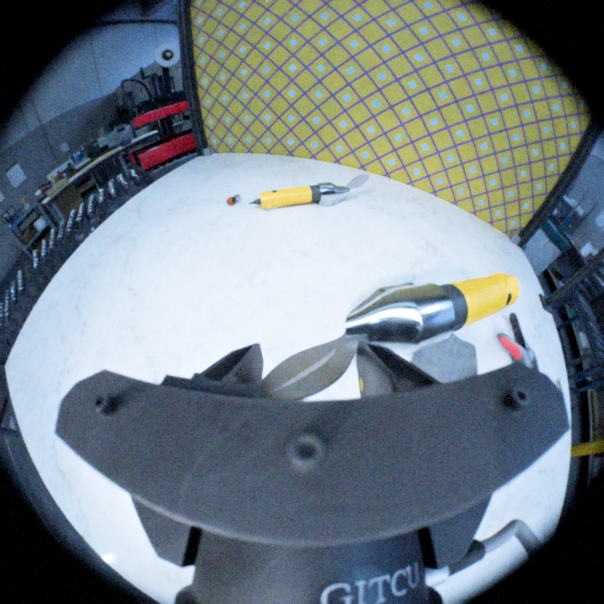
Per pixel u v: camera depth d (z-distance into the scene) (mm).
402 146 475
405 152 487
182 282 291
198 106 501
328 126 508
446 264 350
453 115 312
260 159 624
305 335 253
